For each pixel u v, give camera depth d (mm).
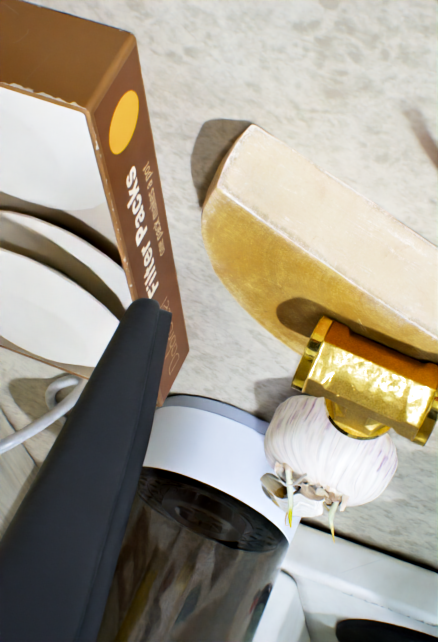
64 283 406
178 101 331
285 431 456
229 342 466
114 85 308
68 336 429
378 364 333
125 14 306
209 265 414
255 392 502
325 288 335
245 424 522
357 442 447
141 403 71
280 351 453
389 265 331
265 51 295
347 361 335
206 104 327
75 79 303
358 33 274
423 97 285
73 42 310
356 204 331
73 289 408
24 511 61
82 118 337
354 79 290
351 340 340
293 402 464
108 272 422
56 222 432
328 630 702
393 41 272
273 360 464
